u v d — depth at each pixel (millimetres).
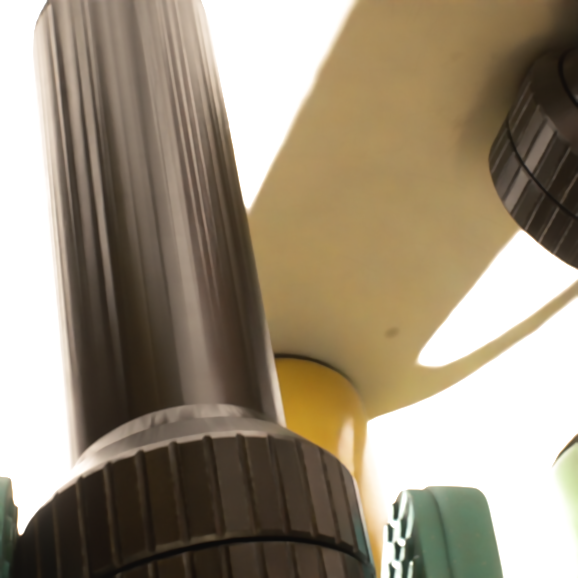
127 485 144
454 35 296
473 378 403
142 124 180
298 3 279
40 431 372
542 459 451
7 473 384
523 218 289
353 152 317
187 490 143
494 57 304
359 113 307
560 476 445
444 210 341
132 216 172
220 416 156
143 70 186
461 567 152
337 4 281
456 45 298
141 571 139
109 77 185
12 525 157
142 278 167
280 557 141
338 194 327
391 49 295
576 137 277
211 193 179
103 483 146
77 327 169
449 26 293
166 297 166
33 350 345
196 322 165
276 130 305
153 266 168
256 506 144
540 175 284
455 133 320
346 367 383
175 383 159
